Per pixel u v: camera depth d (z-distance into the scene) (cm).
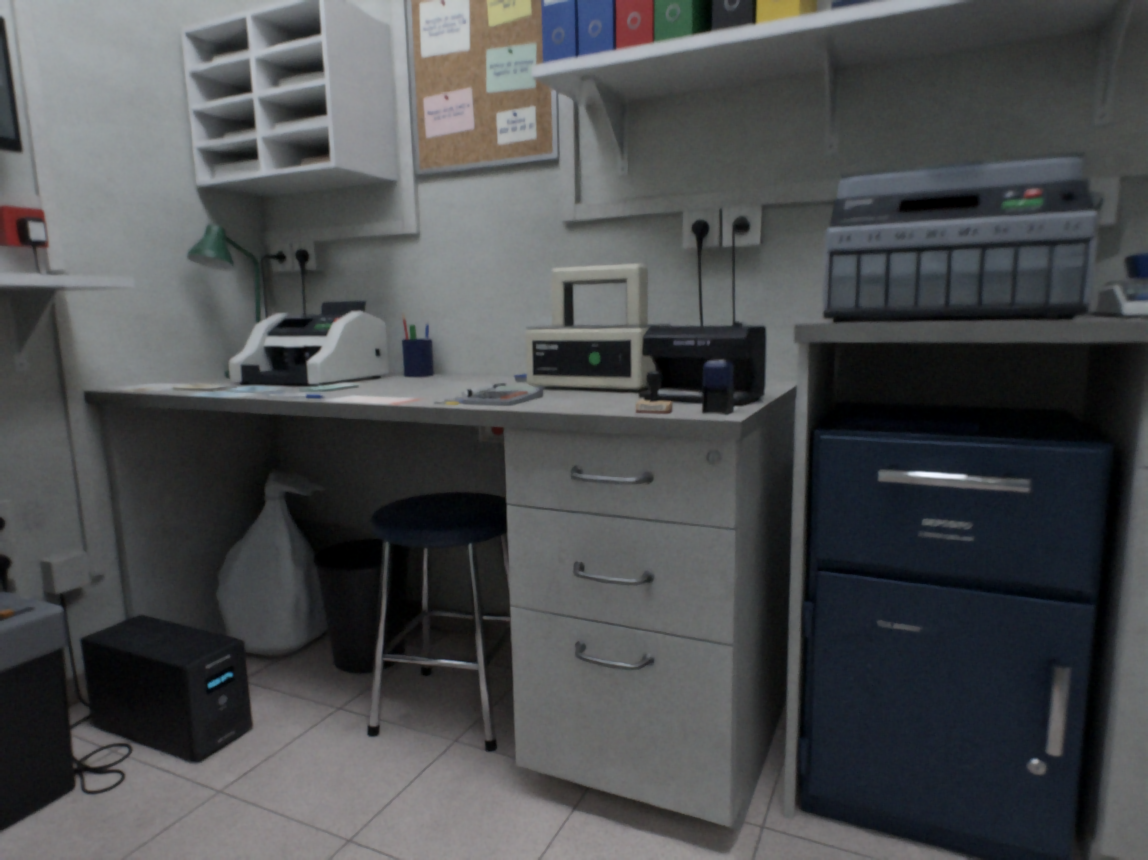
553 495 127.3
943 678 118.9
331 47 175.4
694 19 137.2
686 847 126.7
